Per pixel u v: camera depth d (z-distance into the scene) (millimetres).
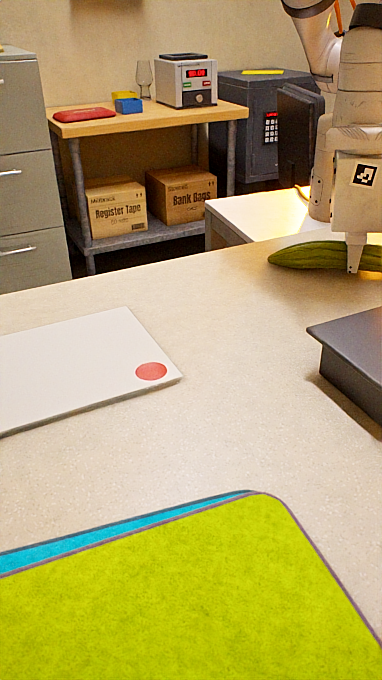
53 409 457
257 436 431
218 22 2836
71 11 2527
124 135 2911
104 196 2581
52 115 2486
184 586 315
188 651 284
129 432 439
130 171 3021
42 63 2579
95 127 2286
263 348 540
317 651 282
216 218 1212
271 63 3070
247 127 2715
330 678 271
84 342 546
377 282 658
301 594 310
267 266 704
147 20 2685
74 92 2701
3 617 302
